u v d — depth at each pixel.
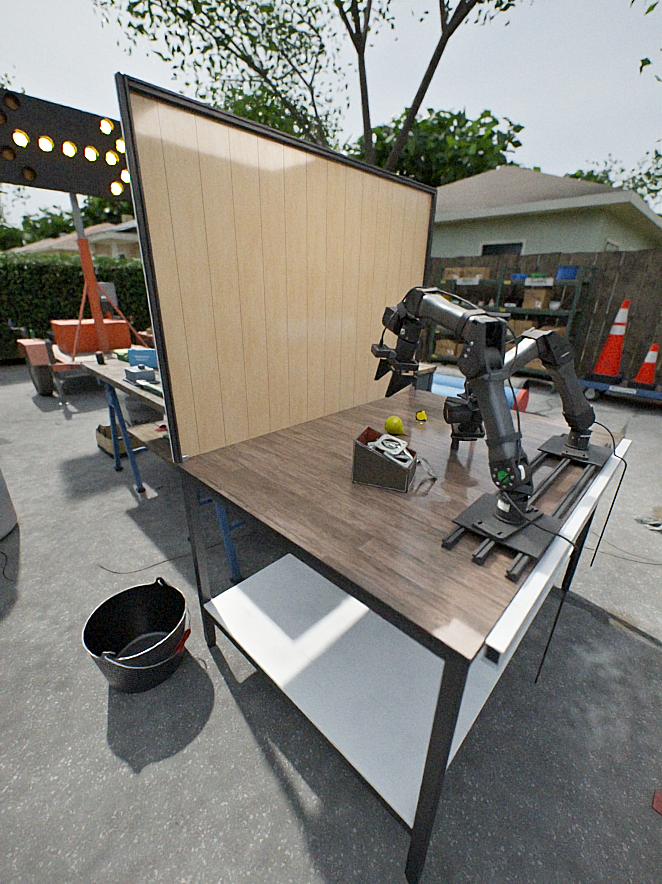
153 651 1.241
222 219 1.096
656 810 1.047
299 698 1.086
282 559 1.634
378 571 0.758
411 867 0.883
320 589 1.477
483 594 0.706
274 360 1.372
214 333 1.176
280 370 1.405
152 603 1.512
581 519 0.950
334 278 1.472
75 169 4.014
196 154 0.999
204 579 1.366
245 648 1.232
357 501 1.002
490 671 1.175
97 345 4.938
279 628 1.306
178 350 1.109
